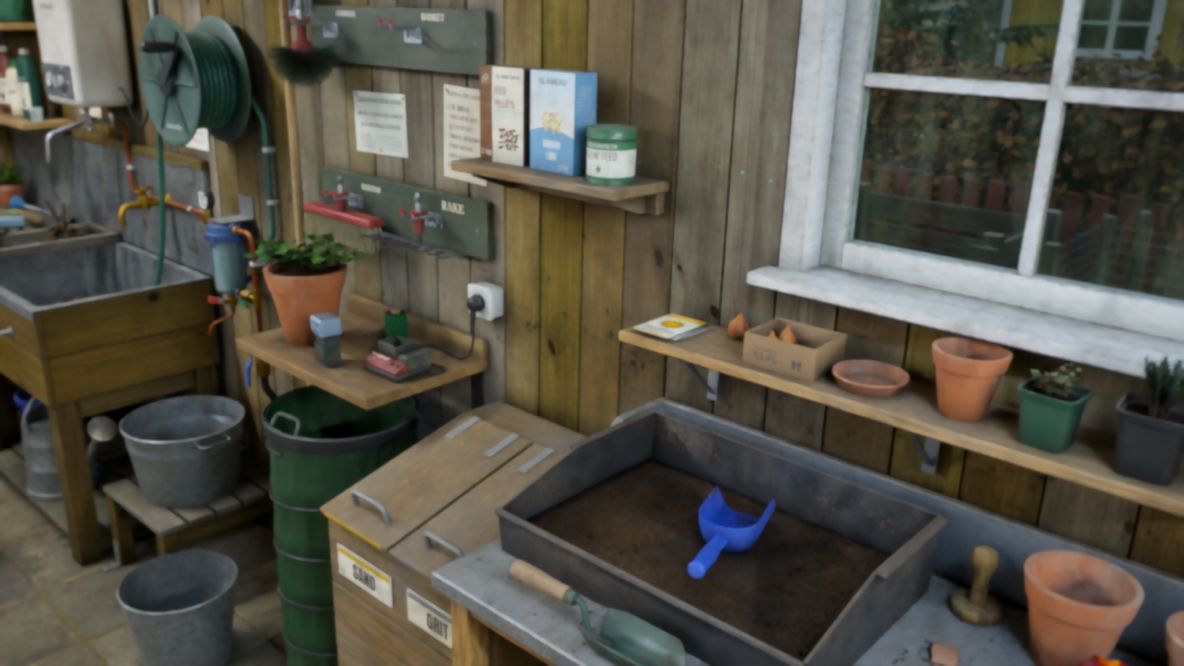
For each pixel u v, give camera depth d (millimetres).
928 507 1565
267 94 2697
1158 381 1199
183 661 2505
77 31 3052
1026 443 1321
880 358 1605
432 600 1772
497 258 2197
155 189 3272
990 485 1524
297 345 2357
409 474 1991
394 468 2017
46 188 3960
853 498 1580
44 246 3356
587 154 1770
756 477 1703
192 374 3185
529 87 1890
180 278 3227
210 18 2708
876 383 1516
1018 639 1413
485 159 1989
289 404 2440
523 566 1447
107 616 2808
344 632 2031
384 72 2322
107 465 3530
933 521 1466
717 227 1767
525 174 1840
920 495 1569
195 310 3117
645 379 1971
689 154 1773
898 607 1430
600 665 1333
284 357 2276
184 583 2704
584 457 1703
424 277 2397
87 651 2655
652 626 1357
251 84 2743
